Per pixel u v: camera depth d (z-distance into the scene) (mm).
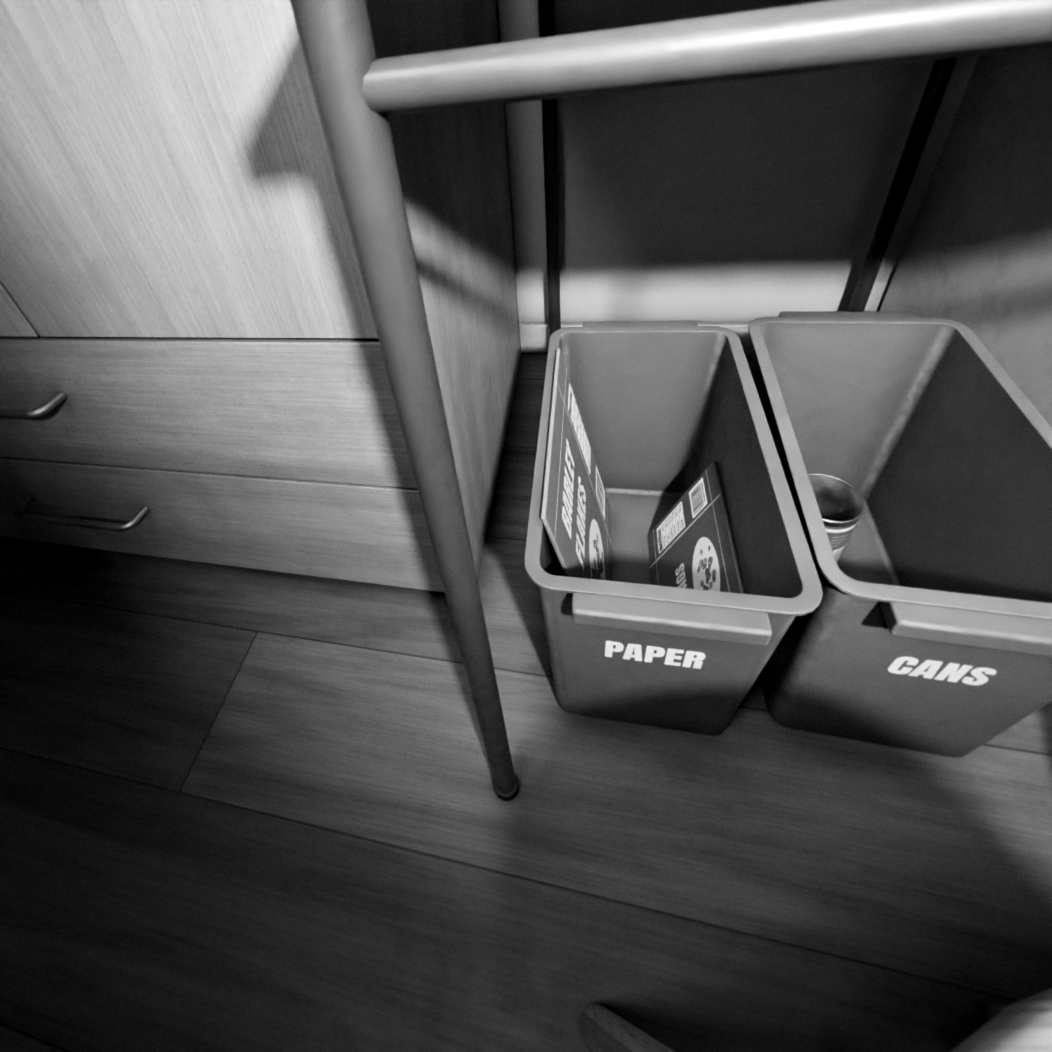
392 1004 482
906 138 814
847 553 733
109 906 561
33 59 373
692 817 551
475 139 693
